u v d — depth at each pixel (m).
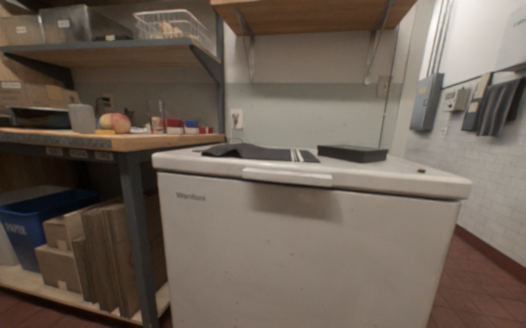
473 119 1.596
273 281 0.582
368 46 0.925
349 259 0.517
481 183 1.528
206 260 0.617
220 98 1.075
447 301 1.026
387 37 0.903
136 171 0.603
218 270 0.616
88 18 0.883
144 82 1.205
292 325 0.604
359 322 0.553
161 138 0.656
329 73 0.985
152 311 0.720
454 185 0.424
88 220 0.663
